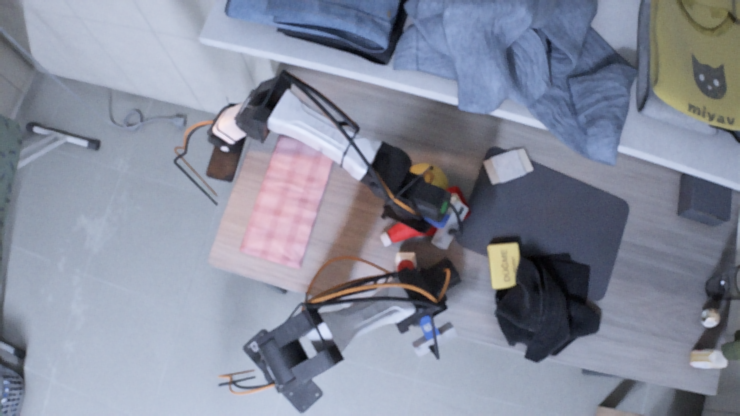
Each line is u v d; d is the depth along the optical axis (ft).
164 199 6.771
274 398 6.109
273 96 2.934
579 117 2.367
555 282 3.850
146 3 4.666
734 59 2.301
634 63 2.511
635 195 4.097
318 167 4.160
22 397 6.004
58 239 6.628
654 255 3.963
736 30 2.359
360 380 6.167
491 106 2.399
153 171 6.874
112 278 6.492
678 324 3.812
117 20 5.132
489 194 4.097
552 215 4.049
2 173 2.328
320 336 2.420
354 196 4.105
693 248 3.974
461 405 6.078
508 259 3.880
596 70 2.476
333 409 6.075
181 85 6.421
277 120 2.815
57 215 6.717
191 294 6.442
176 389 6.128
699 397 6.018
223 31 2.560
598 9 2.597
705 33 2.365
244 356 6.242
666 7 2.362
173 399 6.094
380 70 2.493
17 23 5.779
